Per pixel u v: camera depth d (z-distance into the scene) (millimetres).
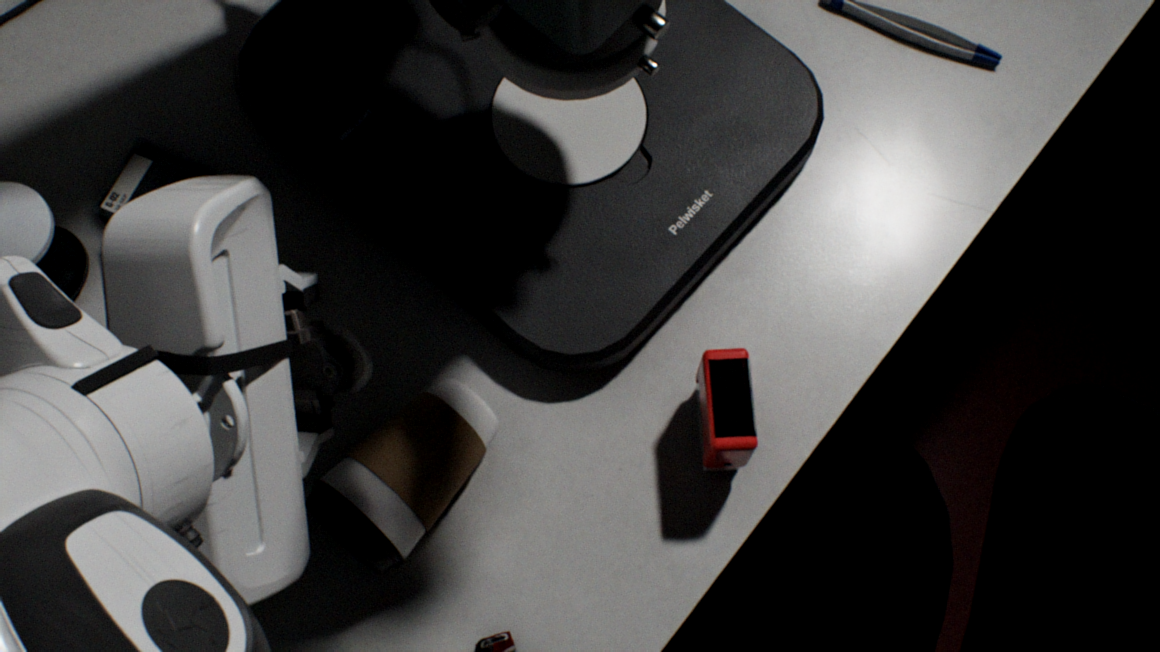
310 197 798
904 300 778
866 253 788
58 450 454
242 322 578
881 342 770
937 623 1011
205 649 417
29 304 505
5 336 503
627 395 758
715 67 793
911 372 1551
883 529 1023
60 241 763
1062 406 824
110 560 414
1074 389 858
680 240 756
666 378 762
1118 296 1584
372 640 712
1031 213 1620
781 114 783
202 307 538
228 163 806
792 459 746
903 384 1546
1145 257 1601
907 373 1551
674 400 757
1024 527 818
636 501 738
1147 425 732
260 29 800
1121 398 791
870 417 1057
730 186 767
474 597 720
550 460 745
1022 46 836
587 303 743
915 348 1561
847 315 775
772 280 782
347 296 777
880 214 797
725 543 730
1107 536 711
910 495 1033
